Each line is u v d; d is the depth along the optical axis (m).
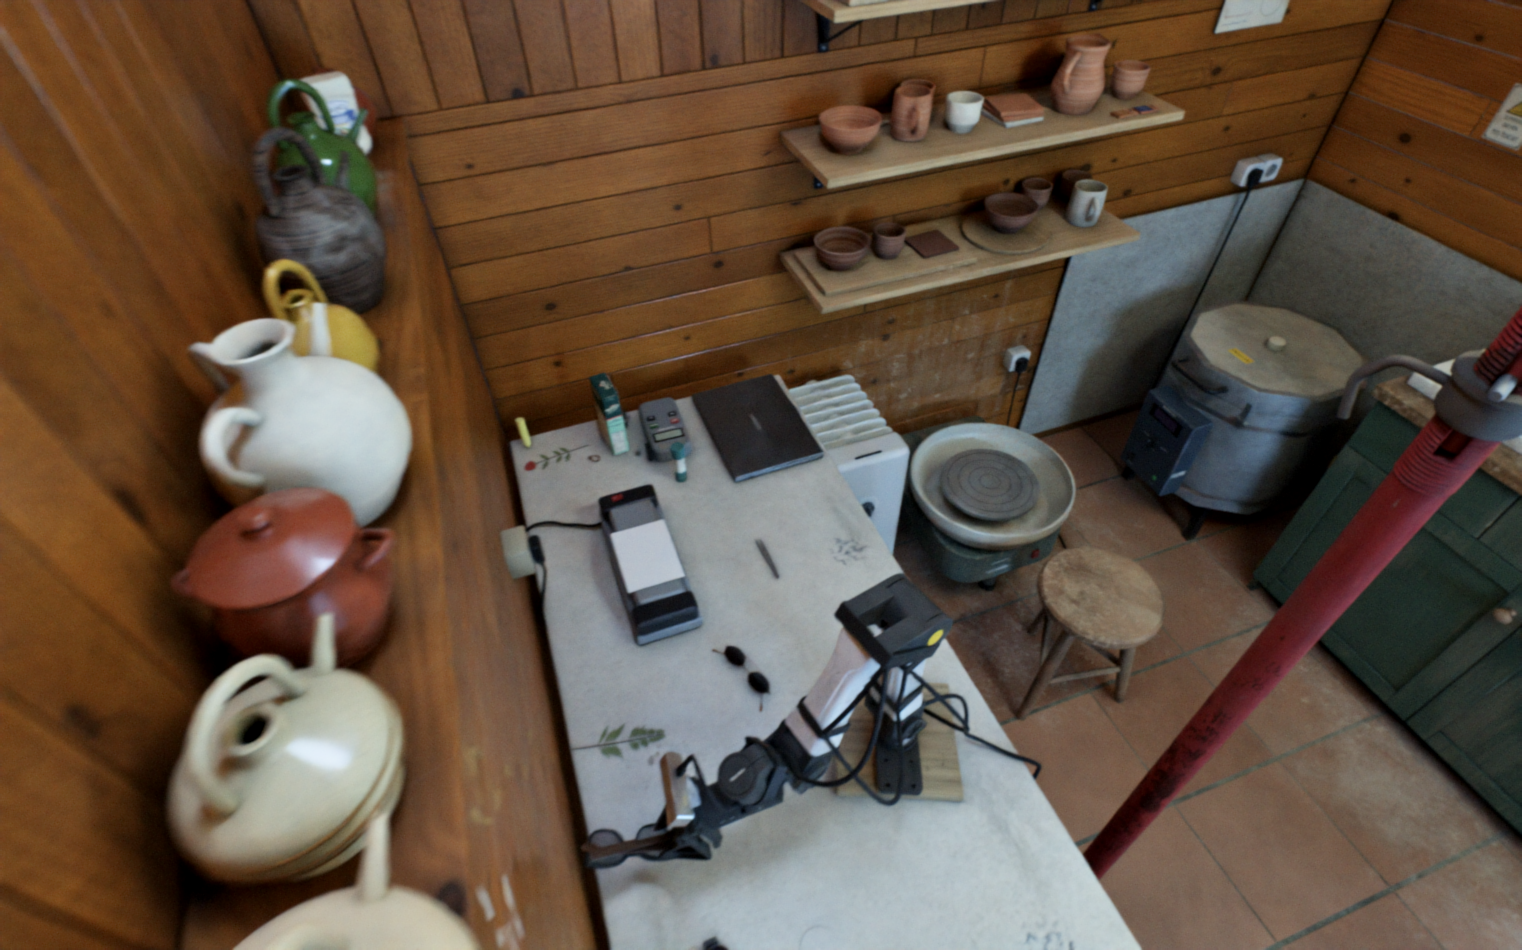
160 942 0.457
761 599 1.500
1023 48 1.784
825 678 0.990
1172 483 2.340
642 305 1.898
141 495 0.564
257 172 0.830
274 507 0.555
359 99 1.276
